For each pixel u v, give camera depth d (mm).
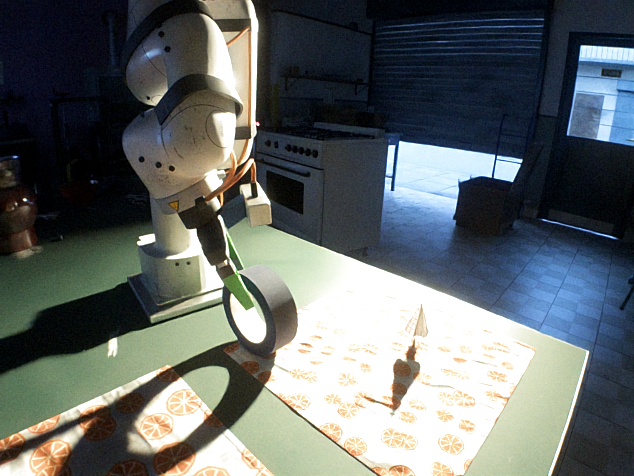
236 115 379
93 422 353
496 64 3769
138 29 336
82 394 390
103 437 337
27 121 4011
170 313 551
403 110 4739
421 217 3816
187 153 326
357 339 524
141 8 341
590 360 1630
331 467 328
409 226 3518
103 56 4462
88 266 709
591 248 3126
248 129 541
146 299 580
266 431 366
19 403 361
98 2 4167
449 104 4290
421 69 4410
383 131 2519
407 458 337
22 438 317
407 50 4469
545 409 392
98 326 520
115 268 707
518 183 3239
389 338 526
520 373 453
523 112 3710
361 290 663
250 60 490
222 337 517
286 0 5784
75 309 558
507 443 350
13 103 3823
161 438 346
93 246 808
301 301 622
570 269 2668
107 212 1058
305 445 352
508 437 357
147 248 593
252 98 533
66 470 294
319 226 2392
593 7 3001
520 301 2194
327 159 2254
